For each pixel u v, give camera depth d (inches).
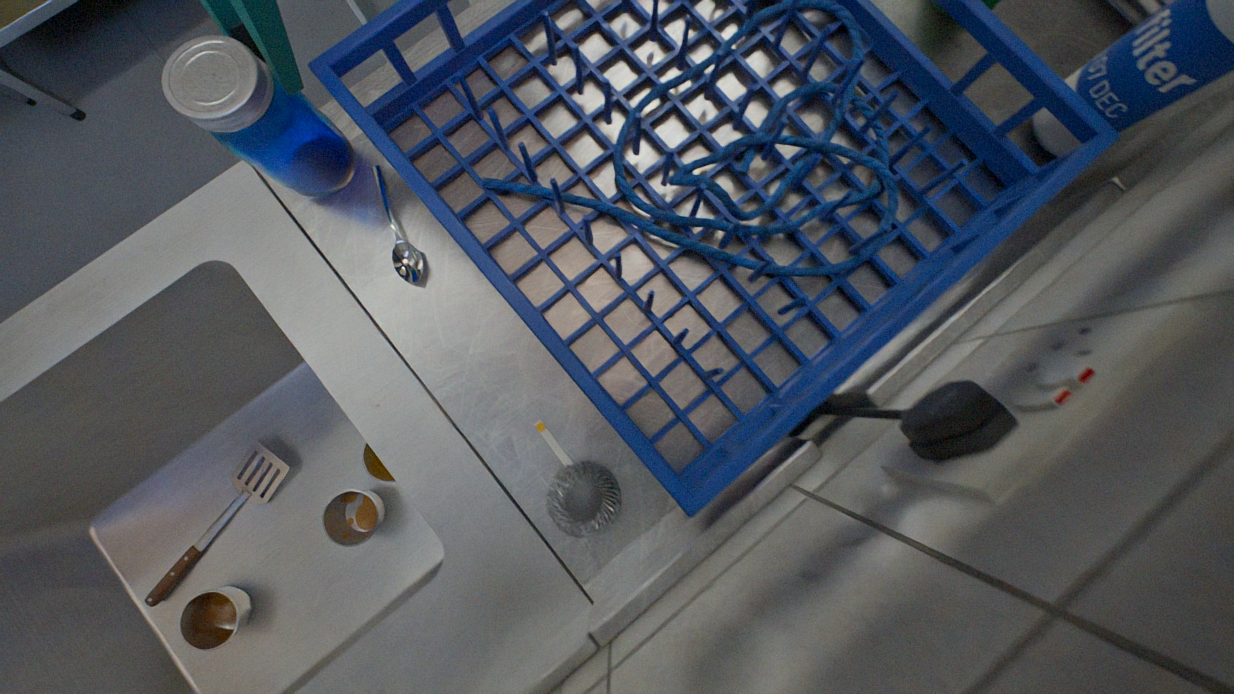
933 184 17.95
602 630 14.72
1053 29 20.52
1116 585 5.83
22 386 17.61
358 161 19.04
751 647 9.74
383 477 27.75
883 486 11.53
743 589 11.95
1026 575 6.80
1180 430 7.09
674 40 19.53
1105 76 16.47
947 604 7.31
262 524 28.31
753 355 17.91
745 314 18.56
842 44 20.20
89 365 18.83
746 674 9.14
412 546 28.34
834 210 17.46
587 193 19.08
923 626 7.27
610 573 17.19
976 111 18.63
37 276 53.61
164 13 58.21
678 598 14.12
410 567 28.18
